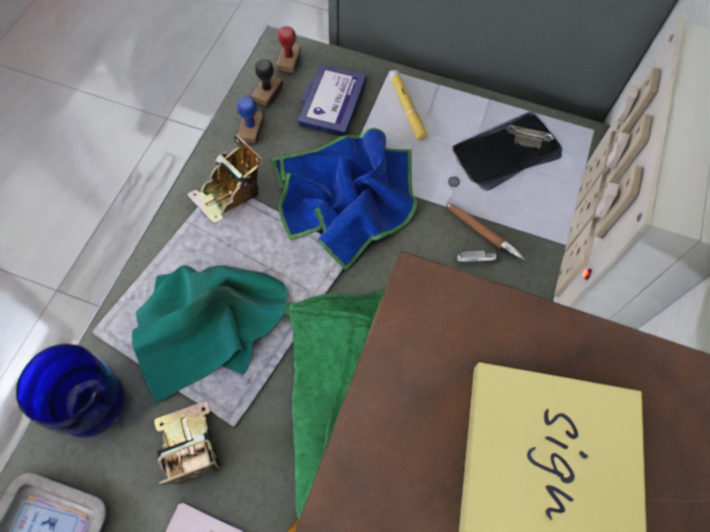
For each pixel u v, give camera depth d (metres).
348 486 0.267
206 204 0.787
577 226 0.569
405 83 0.905
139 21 1.989
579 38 0.845
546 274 0.771
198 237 0.779
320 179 0.818
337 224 0.758
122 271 0.761
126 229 1.647
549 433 0.270
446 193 0.821
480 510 0.255
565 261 0.568
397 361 0.293
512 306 0.307
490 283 0.312
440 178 0.832
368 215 0.763
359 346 0.683
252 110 0.806
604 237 0.475
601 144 0.606
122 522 0.633
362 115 0.877
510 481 0.260
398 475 0.270
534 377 0.281
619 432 0.271
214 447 0.634
